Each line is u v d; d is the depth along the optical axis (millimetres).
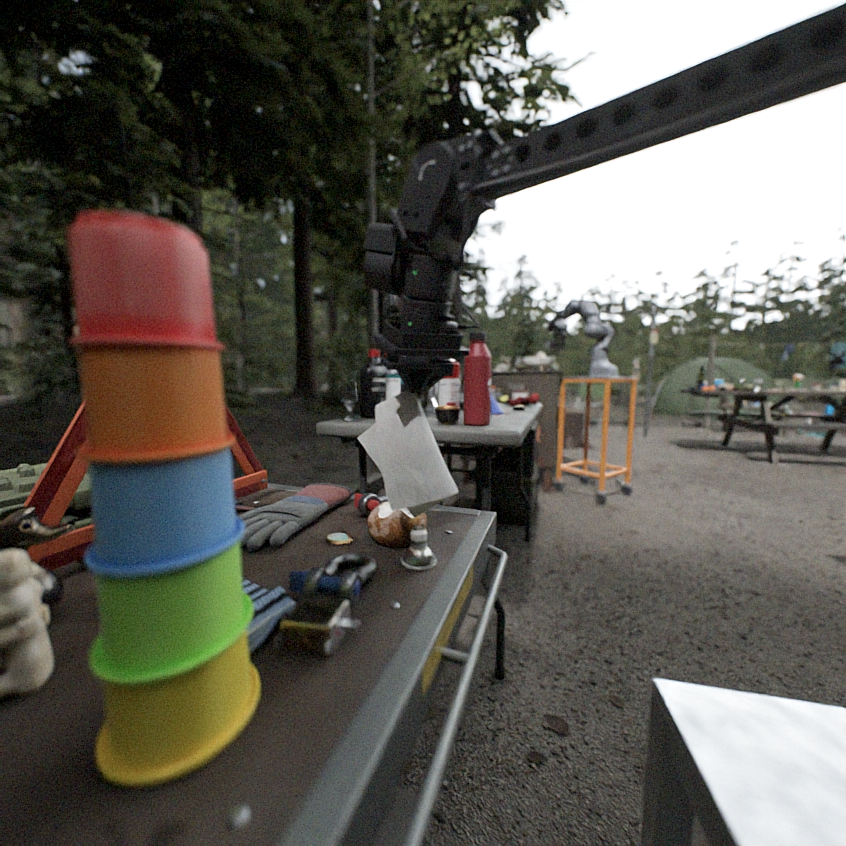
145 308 204
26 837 200
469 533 593
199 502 230
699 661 1120
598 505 2524
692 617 1328
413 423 463
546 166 321
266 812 211
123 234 196
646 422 5406
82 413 474
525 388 2802
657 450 4498
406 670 313
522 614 1342
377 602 411
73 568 488
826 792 295
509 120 9120
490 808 737
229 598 254
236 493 726
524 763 823
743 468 3557
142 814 210
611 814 726
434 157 353
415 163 366
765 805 286
